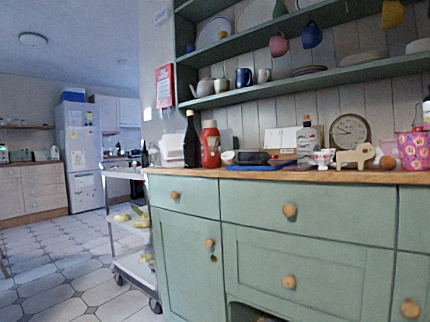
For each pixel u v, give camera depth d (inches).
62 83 142.22
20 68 112.38
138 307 46.94
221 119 47.97
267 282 26.35
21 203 105.61
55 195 119.78
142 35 66.30
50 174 118.07
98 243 84.37
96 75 140.37
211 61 46.65
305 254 22.83
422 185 15.96
